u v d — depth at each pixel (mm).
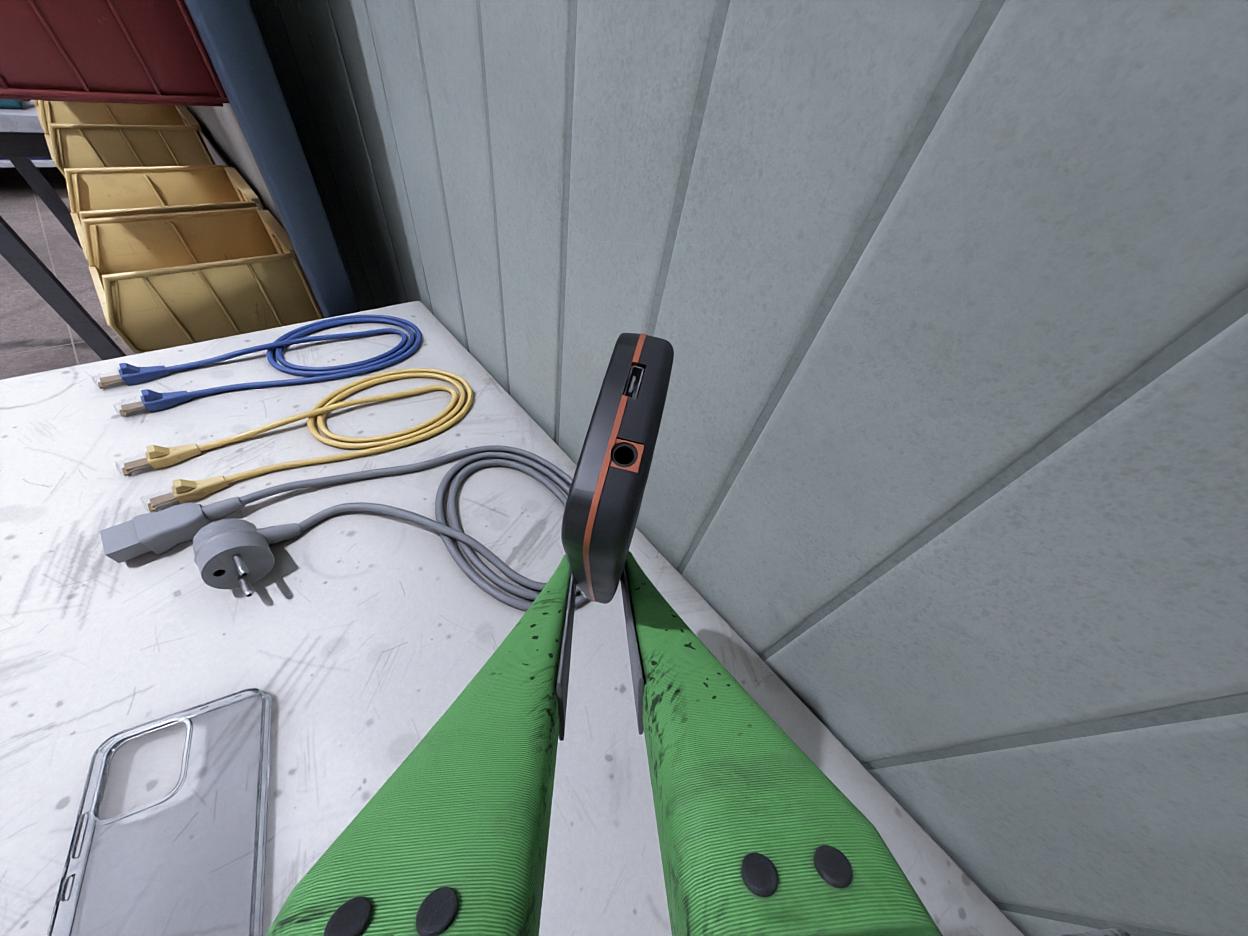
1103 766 181
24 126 812
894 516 201
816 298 184
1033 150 121
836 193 162
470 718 75
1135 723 166
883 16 132
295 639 277
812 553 249
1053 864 221
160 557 295
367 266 704
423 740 72
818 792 61
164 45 363
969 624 197
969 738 225
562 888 224
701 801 60
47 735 227
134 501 317
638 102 206
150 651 259
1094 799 190
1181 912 184
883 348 172
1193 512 129
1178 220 108
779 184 175
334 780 236
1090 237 120
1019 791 217
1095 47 106
